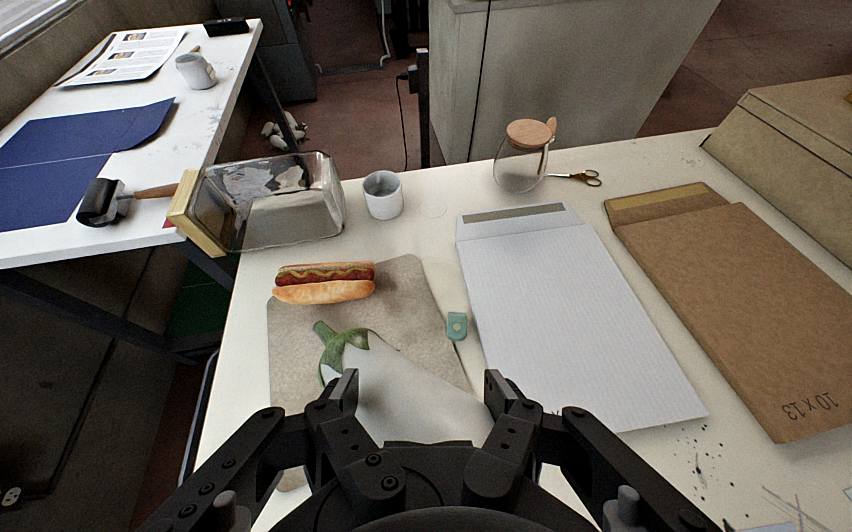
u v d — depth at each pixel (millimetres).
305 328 426
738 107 567
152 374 1147
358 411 161
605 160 630
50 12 1007
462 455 93
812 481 317
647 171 607
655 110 2306
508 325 414
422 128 1589
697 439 341
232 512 74
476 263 475
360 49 3104
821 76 2545
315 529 67
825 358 375
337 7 3890
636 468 88
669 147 650
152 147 731
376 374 171
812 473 321
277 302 451
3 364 740
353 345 189
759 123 540
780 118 511
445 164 1993
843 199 457
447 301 449
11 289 695
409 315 433
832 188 466
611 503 84
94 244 558
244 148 2153
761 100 533
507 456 84
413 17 3441
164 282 1276
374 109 2416
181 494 75
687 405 352
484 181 601
